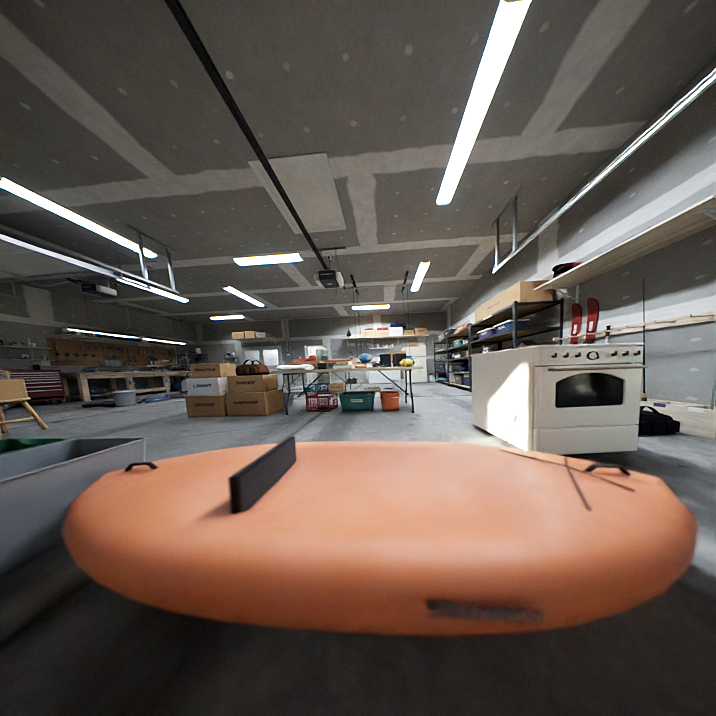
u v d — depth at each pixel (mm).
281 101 1311
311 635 356
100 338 4569
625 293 1673
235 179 1829
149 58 1116
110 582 342
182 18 767
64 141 1494
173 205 2087
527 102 1356
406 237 2720
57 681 311
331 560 308
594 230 1885
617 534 337
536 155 1703
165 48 1084
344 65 1165
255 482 502
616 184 1696
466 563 297
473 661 318
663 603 386
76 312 4351
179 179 1812
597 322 1901
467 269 3679
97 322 4665
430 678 302
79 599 426
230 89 1248
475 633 279
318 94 1284
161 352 5963
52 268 2607
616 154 1685
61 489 565
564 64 1189
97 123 1394
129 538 364
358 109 1364
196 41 821
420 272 3651
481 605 269
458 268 3630
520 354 1021
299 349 6881
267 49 1098
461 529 382
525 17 1023
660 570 305
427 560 302
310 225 2433
